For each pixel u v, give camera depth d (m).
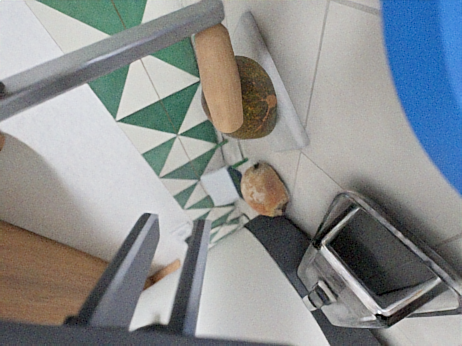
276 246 0.367
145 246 0.101
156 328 0.074
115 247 0.714
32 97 0.091
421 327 0.237
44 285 0.452
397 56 0.059
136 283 0.095
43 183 0.442
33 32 0.293
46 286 0.455
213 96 0.141
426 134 0.063
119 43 0.099
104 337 0.054
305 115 0.223
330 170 0.234
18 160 0.389
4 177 0.396
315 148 0.237
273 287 0.331
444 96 0.054
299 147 0.245
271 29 0.201
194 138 0.563
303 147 0.245
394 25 0.056
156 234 0.118
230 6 0.238
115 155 0.485
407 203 0.170
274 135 0.278
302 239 0.363
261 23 0.209
